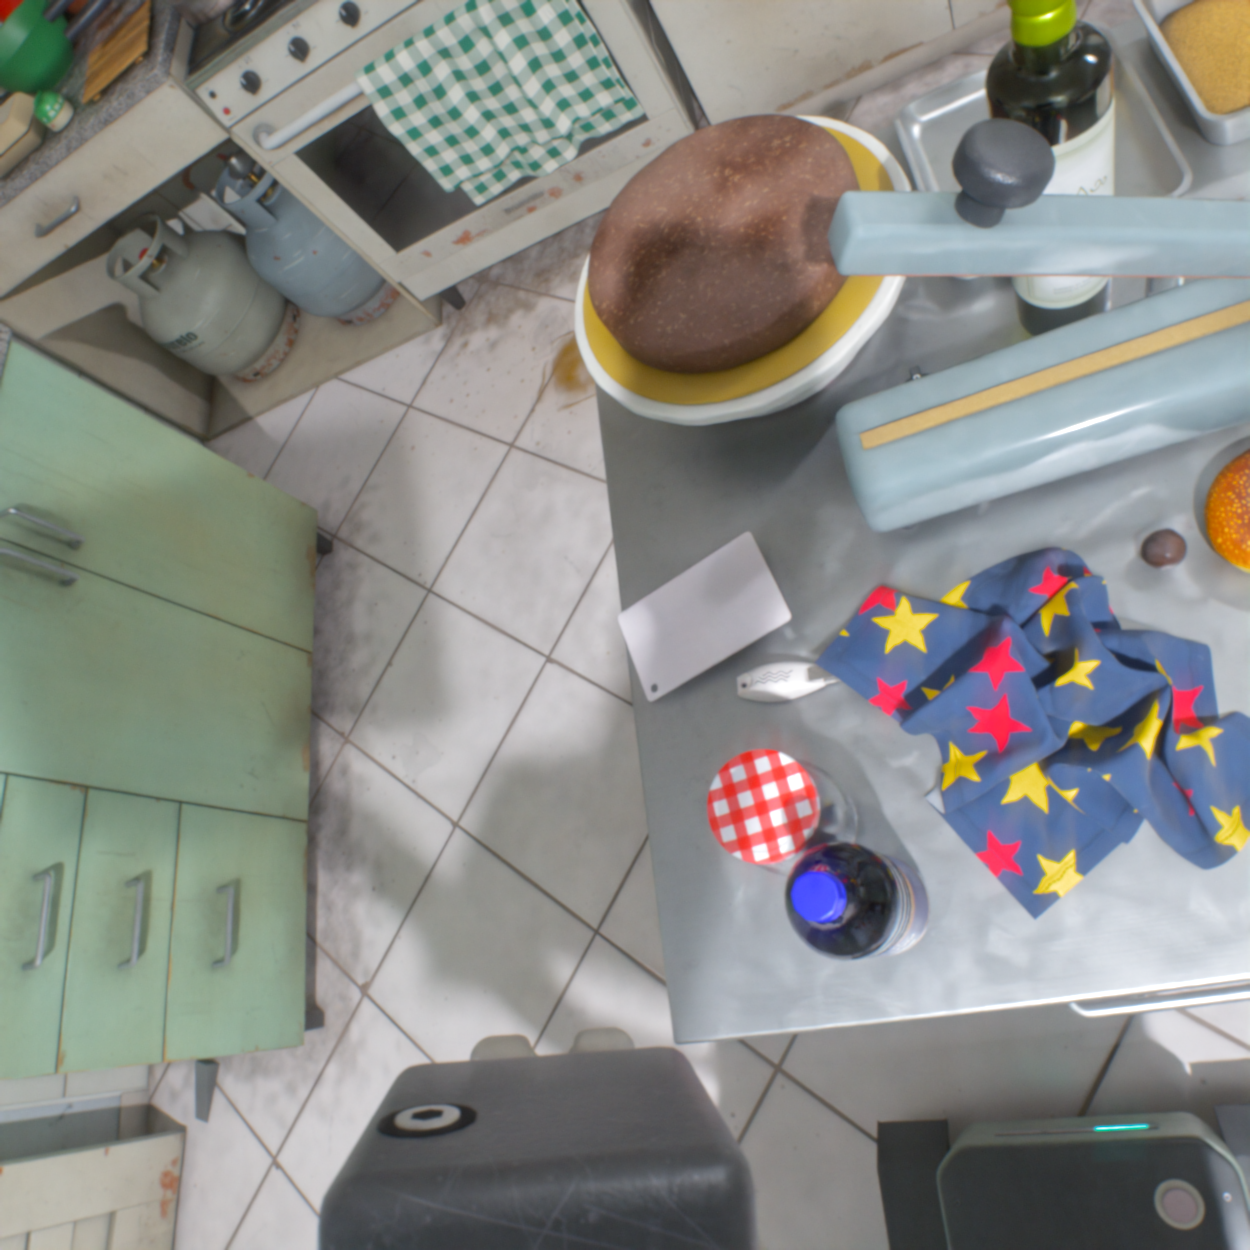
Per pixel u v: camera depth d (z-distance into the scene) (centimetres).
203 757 162.1
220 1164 176.5
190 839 154.7
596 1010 151.4
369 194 184.8
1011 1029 123.2
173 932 146.5
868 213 40.1
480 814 174.8
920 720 55.7
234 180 215.2
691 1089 7.9
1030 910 52.0
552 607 182.8
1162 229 41.8
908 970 54.1
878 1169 111.9
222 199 210.8
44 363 153.3
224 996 151.8
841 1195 125.9
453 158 172.3
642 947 151.3
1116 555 56.3
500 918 165.4
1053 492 59.3
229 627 176.3
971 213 40.1
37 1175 153.0
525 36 152.1
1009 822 54.1
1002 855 53.7
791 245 60.3
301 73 158.0
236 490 188.2
